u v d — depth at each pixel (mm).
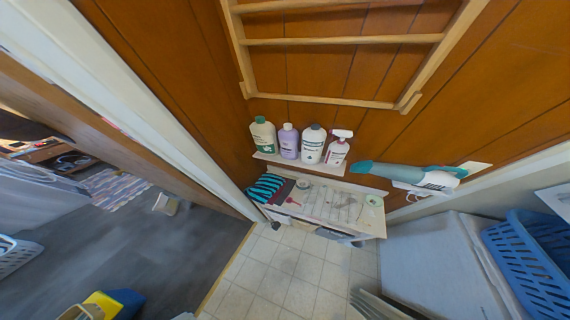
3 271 1156
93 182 2001
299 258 1261
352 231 903
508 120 371
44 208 1471
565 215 427
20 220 1389
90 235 1435
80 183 1905
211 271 1194
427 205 805
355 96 443
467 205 706
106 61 234
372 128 517
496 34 268
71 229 1485
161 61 306
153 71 299
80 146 726
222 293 1087
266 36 386
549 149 391
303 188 878
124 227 1496
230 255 1285
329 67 400
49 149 1811
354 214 763
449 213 759
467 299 563
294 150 653
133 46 262
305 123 598
